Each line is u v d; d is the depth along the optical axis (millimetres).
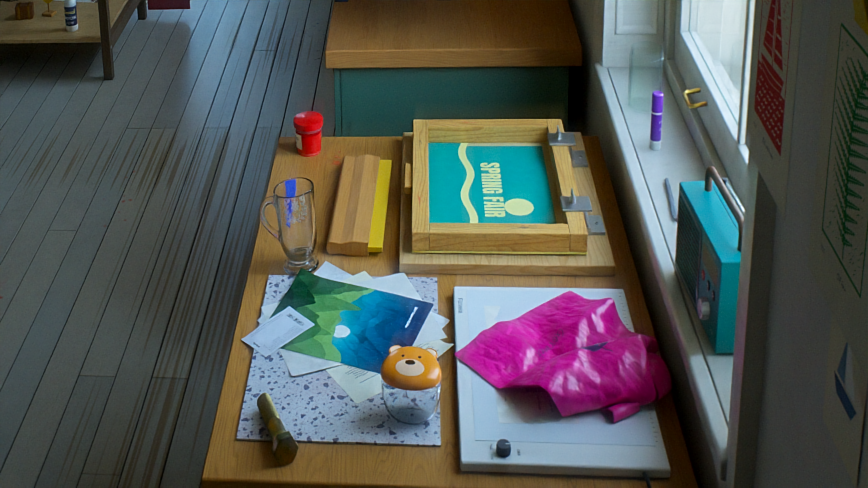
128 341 3835
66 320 3959
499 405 1897
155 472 3285
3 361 3776
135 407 3536
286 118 5193
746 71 2083
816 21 1283
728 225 1838
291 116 5207
